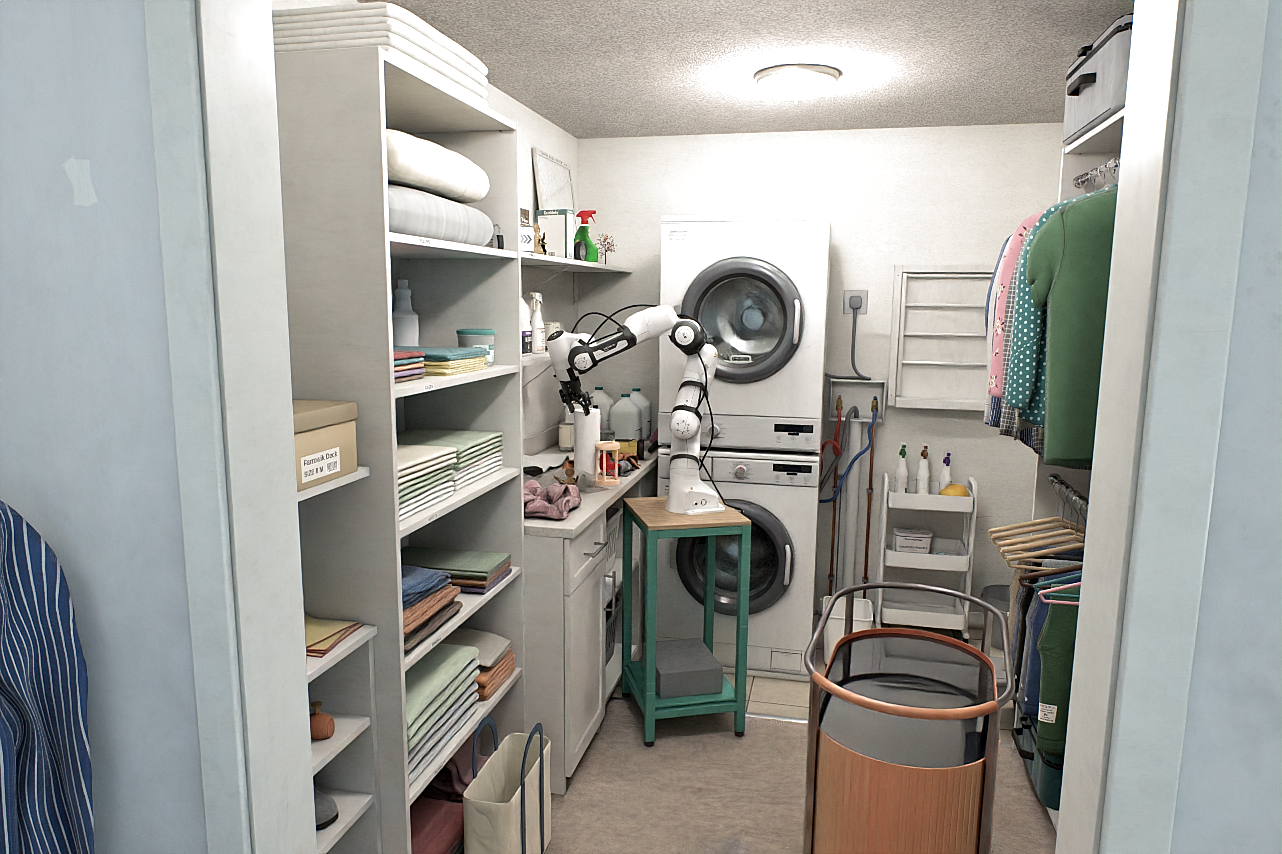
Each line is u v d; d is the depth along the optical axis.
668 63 2.961
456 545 2.732
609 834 2.596
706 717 3.333
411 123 2.405
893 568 4.328
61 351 1.024
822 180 4.128
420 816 2.380
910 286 4.100
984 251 4.009
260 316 1.034
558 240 3.432
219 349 0.973
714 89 3.320
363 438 1.873
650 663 3.052
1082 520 2.943
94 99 0.962
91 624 1.076
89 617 1.075
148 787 1.095
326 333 1.856
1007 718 3.343
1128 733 0.794
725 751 3.082
